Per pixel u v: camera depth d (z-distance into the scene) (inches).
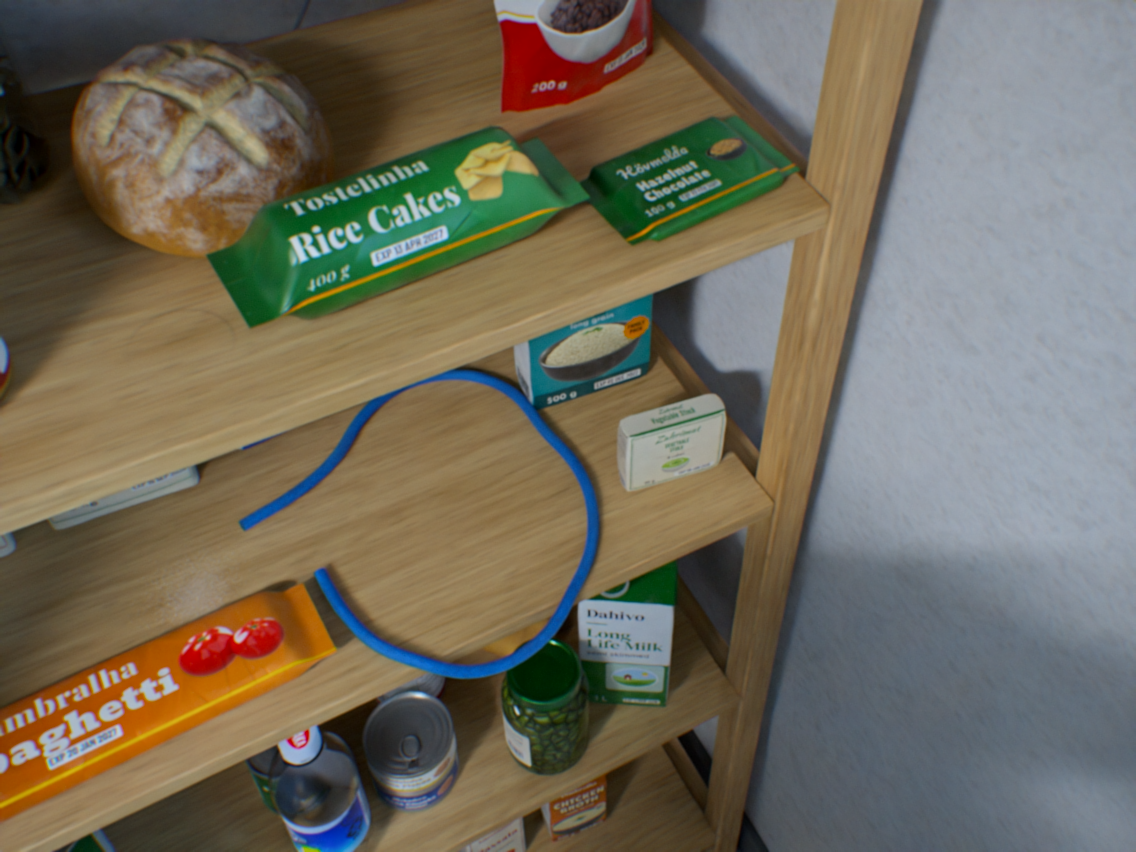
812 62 33.62
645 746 48.50
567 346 40.56
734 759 54.04
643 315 40.98
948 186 30.35
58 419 26.07
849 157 29.43
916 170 31.23
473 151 27.69
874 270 34.45
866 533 40.47
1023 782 37.66
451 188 27.21
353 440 41.40
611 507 39.72
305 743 39.21
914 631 40.07
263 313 26.48
